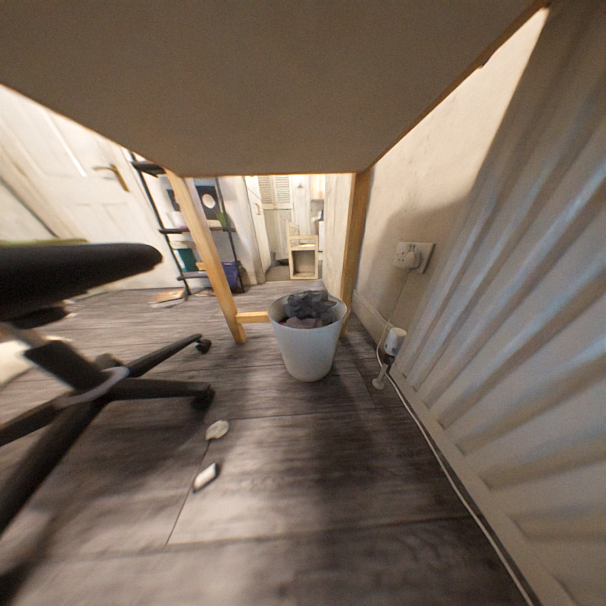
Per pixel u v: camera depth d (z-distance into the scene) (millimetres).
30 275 174
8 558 240
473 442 201
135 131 216
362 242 797
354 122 215
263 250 1891
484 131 265
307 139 249
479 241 182
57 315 288
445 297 229
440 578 215
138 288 1543
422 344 279
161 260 405
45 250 200
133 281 1502
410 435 366
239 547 241
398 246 498
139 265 323
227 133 228
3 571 214
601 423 111
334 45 127
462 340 204
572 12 113
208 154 282
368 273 747
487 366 178
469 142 288
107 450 360
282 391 482
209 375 548
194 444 365
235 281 1205
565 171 121
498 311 168
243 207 1211
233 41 121
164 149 262
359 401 445
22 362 588
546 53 125
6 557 241
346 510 270
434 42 127
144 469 328
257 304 1114
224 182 1135
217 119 200
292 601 204
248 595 209
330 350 439
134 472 324
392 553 233
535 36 205
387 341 389
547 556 140
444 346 236
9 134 954
